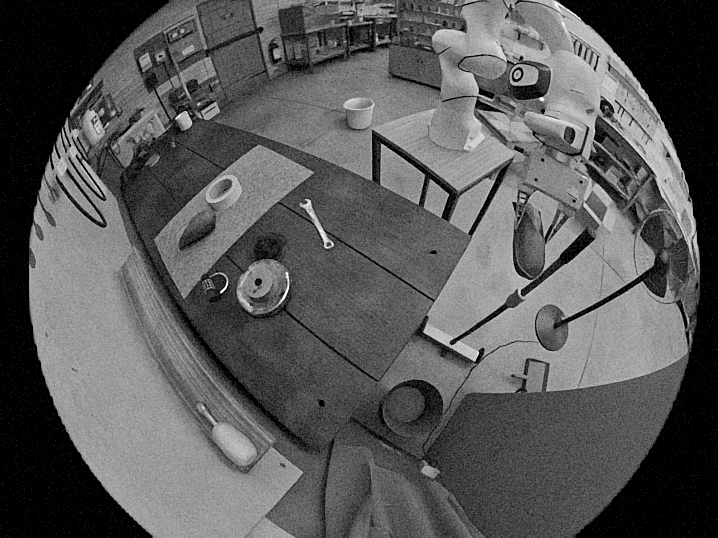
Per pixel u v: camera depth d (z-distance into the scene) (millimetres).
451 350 1252
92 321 156
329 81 2797
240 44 2152
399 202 619
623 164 1445
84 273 186
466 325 1354
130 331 236
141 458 93
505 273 1482
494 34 318
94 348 134
